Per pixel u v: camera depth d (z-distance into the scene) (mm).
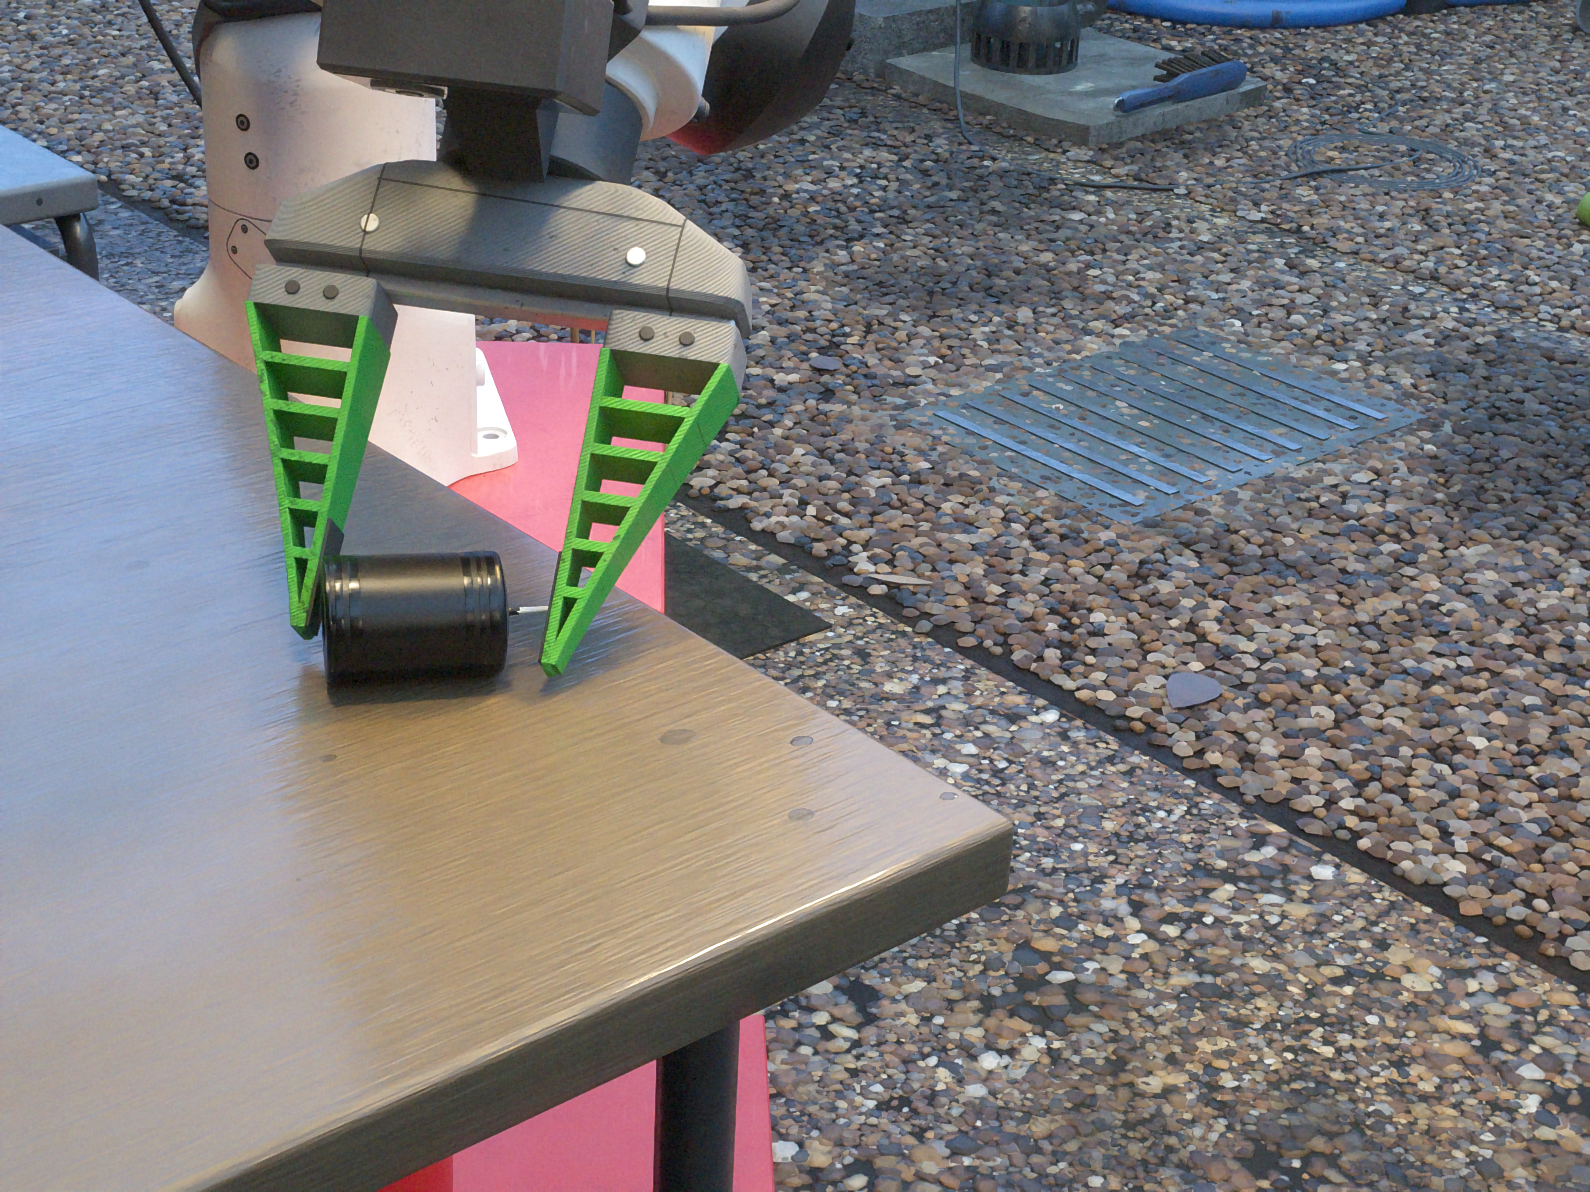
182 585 770
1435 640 2376
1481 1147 1714
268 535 804
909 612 2377
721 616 2355
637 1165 1638
